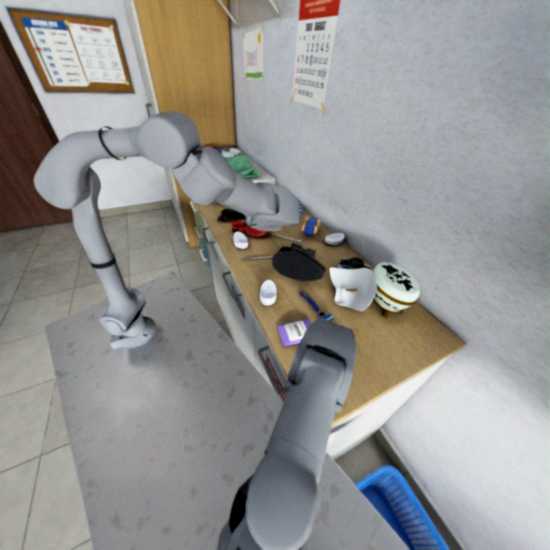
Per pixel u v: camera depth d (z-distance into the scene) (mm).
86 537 938
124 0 1716
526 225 516
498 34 482
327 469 495
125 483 465
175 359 662
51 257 2205
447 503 917
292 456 247
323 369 321
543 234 496
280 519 210
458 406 772
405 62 654
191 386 609
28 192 2384
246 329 1025
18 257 2184
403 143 716
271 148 1480
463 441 787
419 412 929
